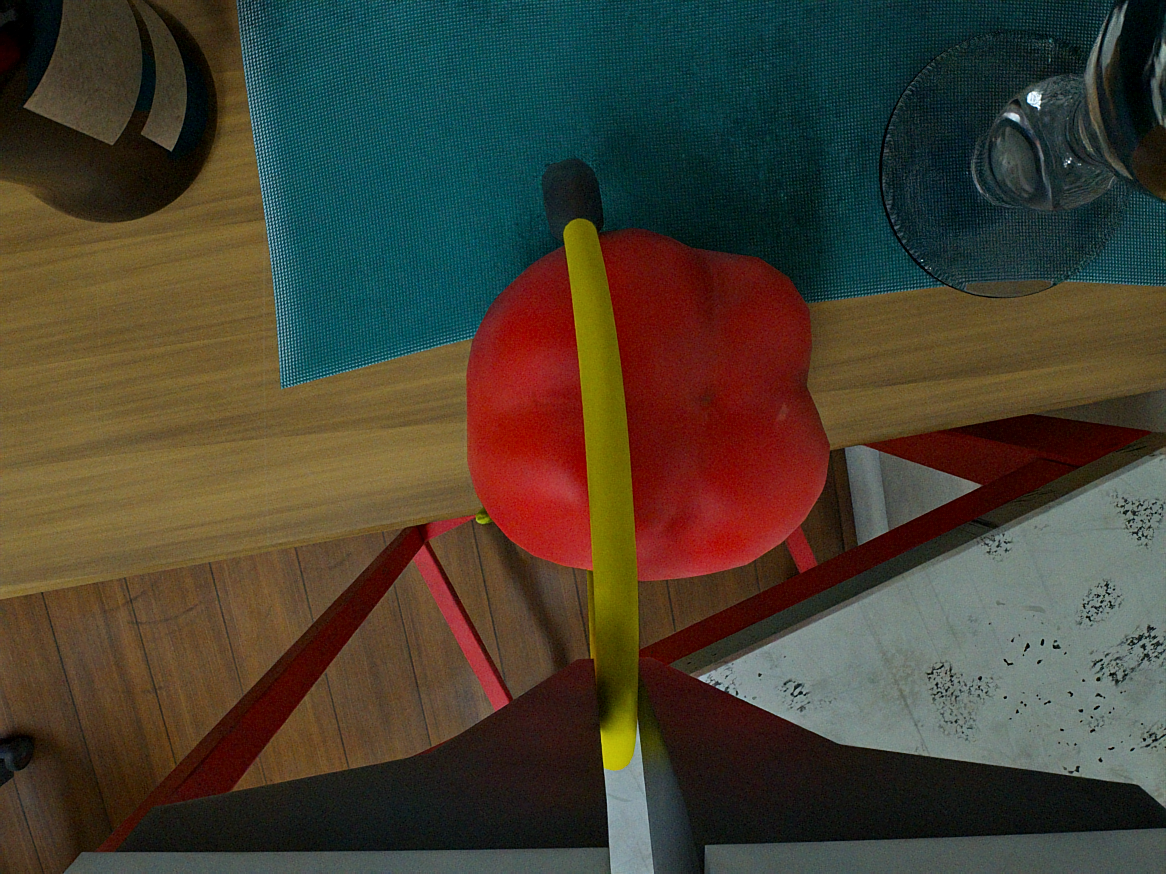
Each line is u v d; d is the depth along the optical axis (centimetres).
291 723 117.5
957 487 82.0
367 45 19.7
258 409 21.0
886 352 20.8
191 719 117.5
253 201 20.3
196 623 115.5
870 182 20.1
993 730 23.1
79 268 20.5
